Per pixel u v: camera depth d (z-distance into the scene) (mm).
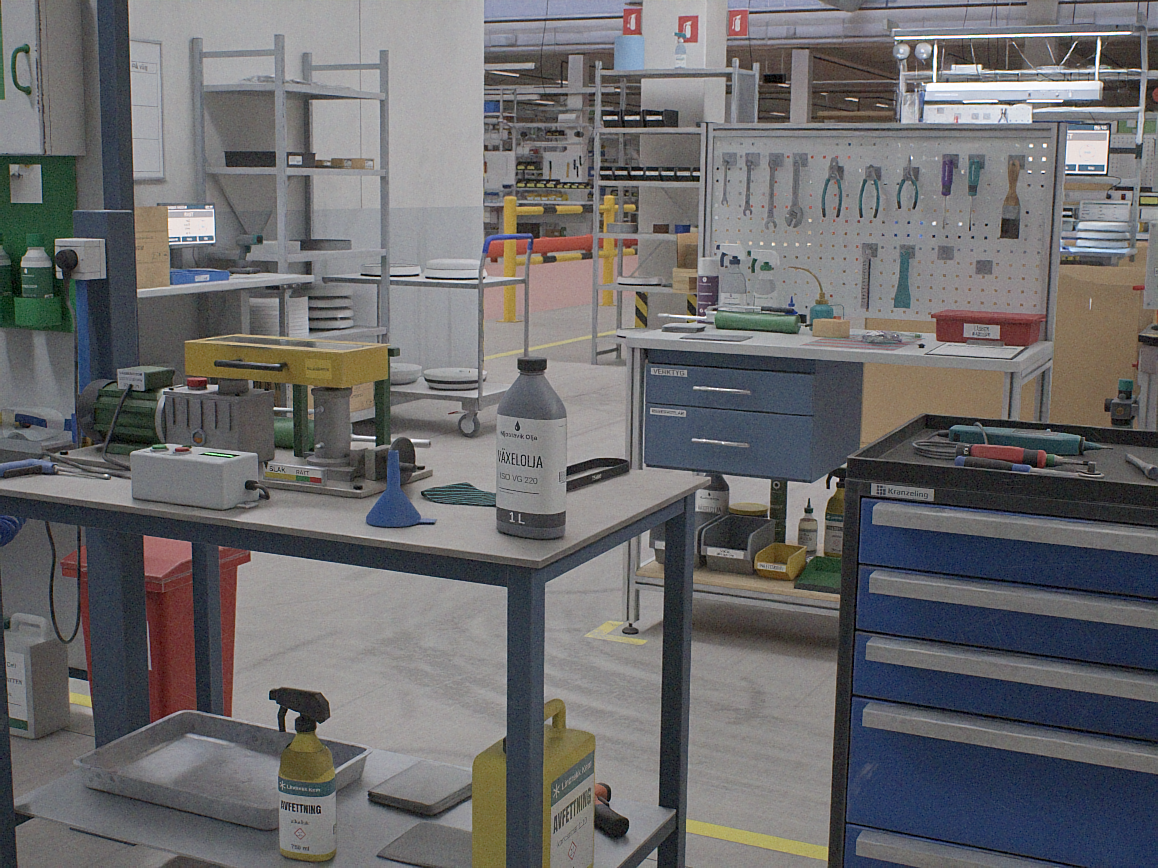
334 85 8047
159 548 3301
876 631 2074
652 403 4338
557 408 2085
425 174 8959
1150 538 1868
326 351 2408
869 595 2070
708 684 4012
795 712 3807
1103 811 1975
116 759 2765
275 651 4238
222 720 2902
